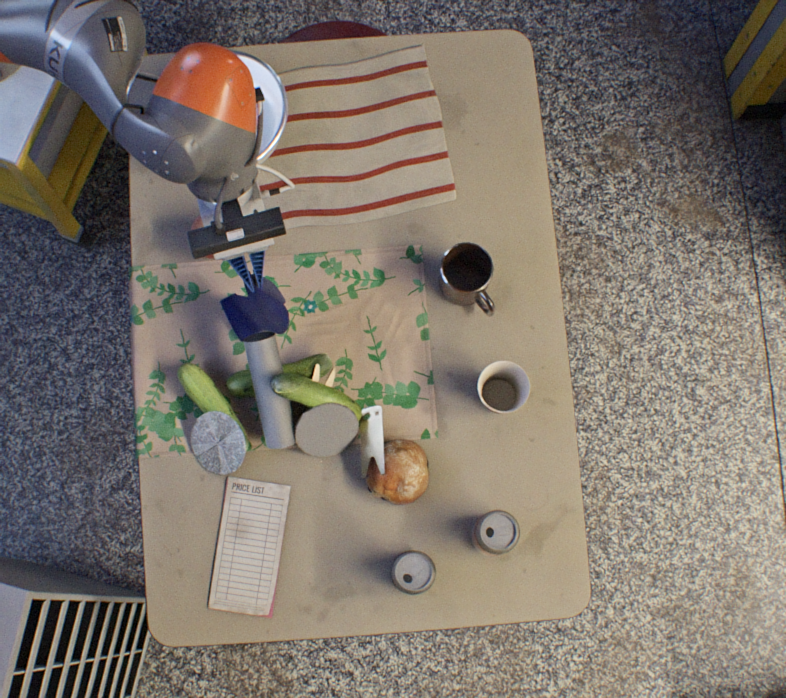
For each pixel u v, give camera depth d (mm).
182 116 1495
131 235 2063
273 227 1600
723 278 2818
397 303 2040
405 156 2091
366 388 2012
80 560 2684
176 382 2012
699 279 2817
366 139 2097
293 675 2638
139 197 2076
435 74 2122
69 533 2696
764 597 2673
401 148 2094
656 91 2909
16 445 2734
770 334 2792
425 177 2083
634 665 2644
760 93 2741
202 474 1984
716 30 2945
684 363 2778
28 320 2791
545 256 2058
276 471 1986
